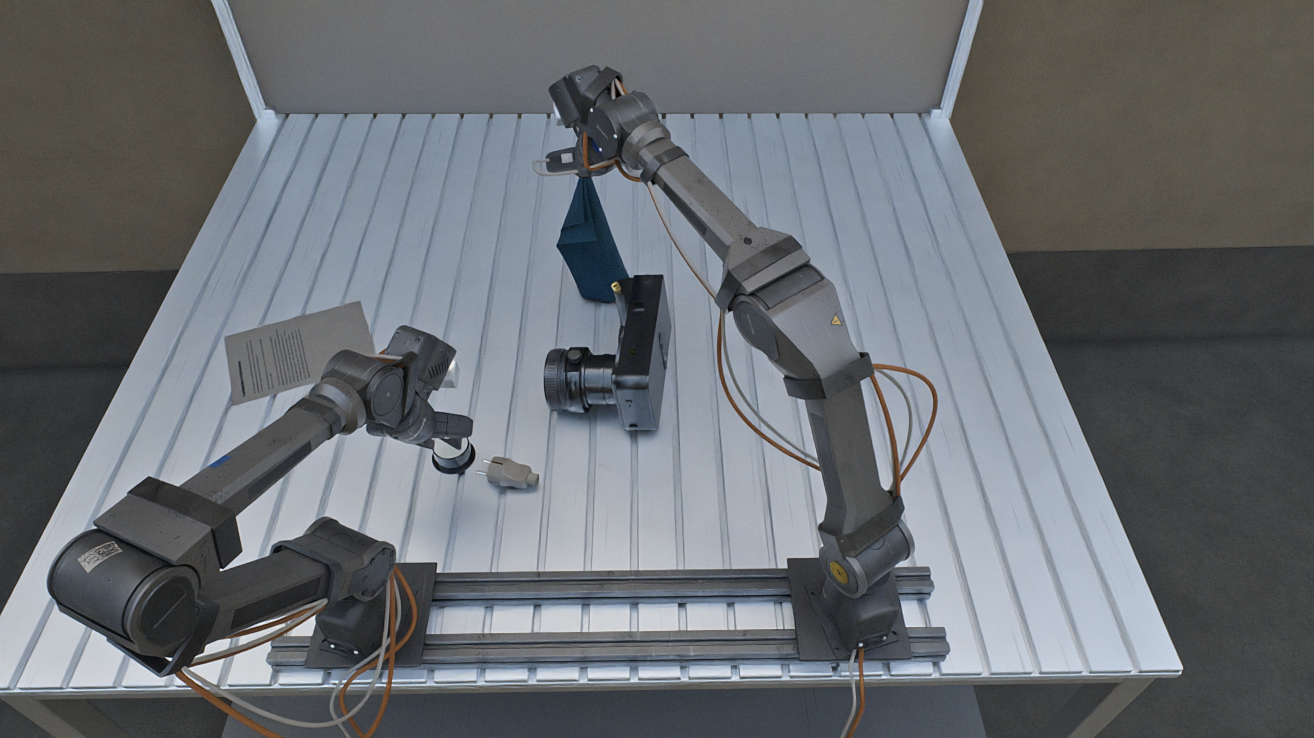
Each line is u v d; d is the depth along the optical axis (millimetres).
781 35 1665
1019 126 2021
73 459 2251
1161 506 2196
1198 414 2396
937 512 1153
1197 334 2573
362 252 1486
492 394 1279
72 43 1773
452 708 1610
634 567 1107
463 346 1343
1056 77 1932
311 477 1178
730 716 1607
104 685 988
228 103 1887
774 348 824
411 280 1440
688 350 1343
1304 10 1842
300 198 1582
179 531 651
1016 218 2223
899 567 1065
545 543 1129
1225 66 1931
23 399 2382
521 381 1297
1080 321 2509
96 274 2215
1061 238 2279
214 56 1807
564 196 1595
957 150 1707
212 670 1000
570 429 1238
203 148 1966
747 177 1641
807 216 1565
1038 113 1998
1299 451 2316
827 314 830
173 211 2088
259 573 786
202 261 1465
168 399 1266
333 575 838
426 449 1226
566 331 1367
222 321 1374
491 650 988
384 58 1683
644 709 1613
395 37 1652
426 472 1186
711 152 1693
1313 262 2379
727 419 1254
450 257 1480
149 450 1205
